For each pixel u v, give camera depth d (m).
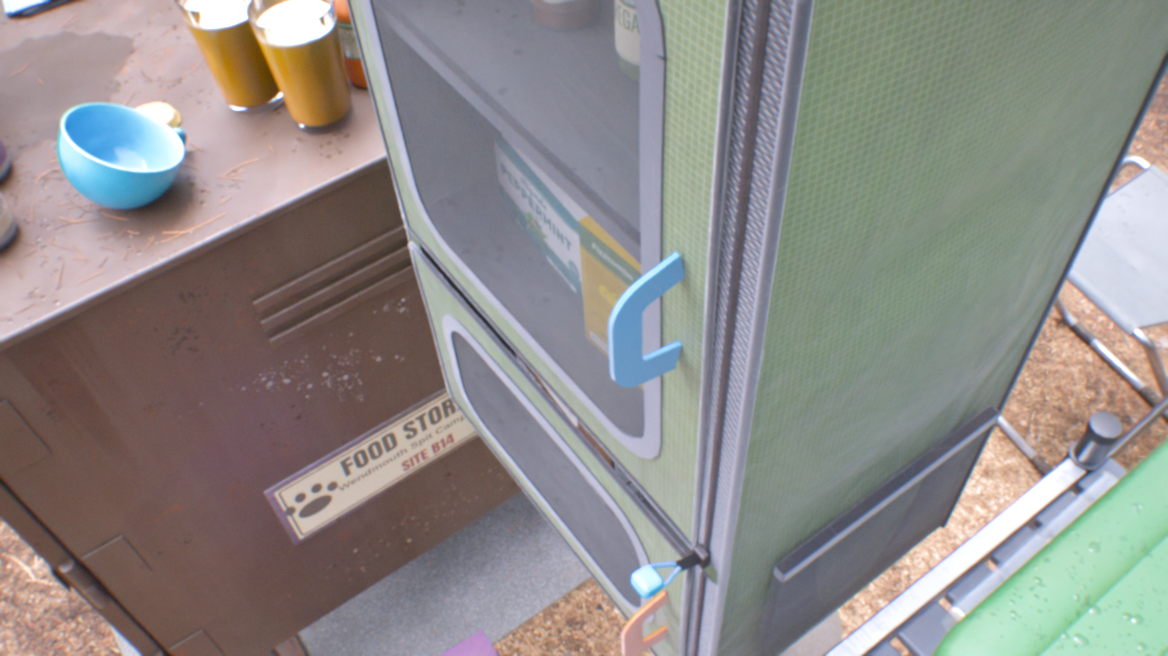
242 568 1.278
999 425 1.882
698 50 0.381
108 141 0.951
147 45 1.111
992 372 0.742
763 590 0.731
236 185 0.958
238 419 1.102
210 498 1.156
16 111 1.048
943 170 0.453
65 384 0.933
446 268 0.841
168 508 1.125
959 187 0.476
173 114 1.014
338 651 1.671
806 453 0.599
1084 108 0.513
